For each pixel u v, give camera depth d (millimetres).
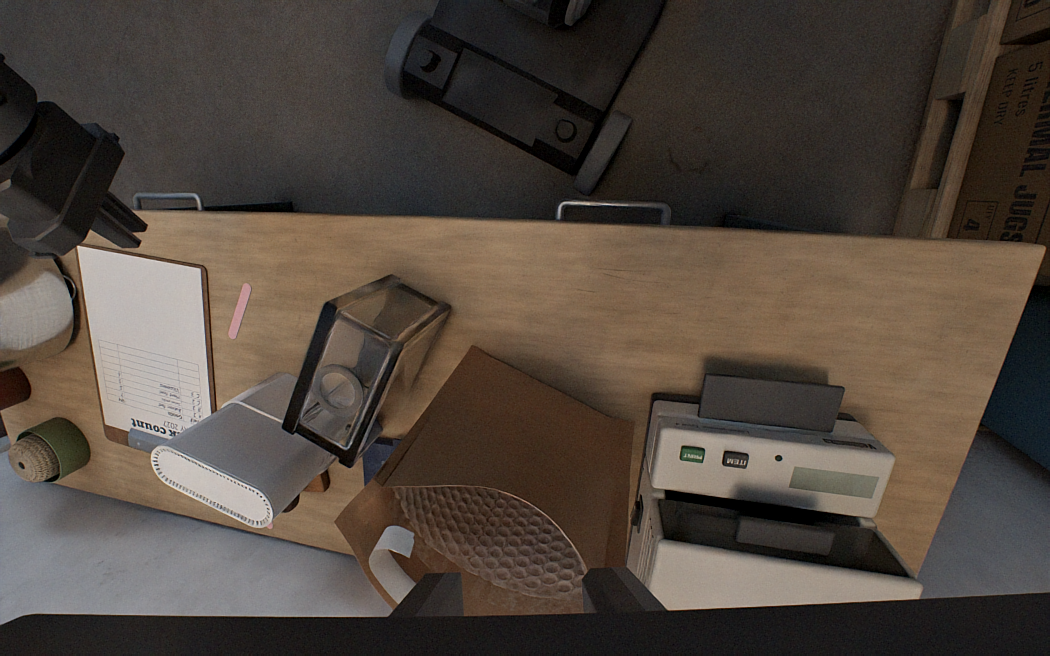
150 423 705
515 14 1025
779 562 355
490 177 1309
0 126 298
